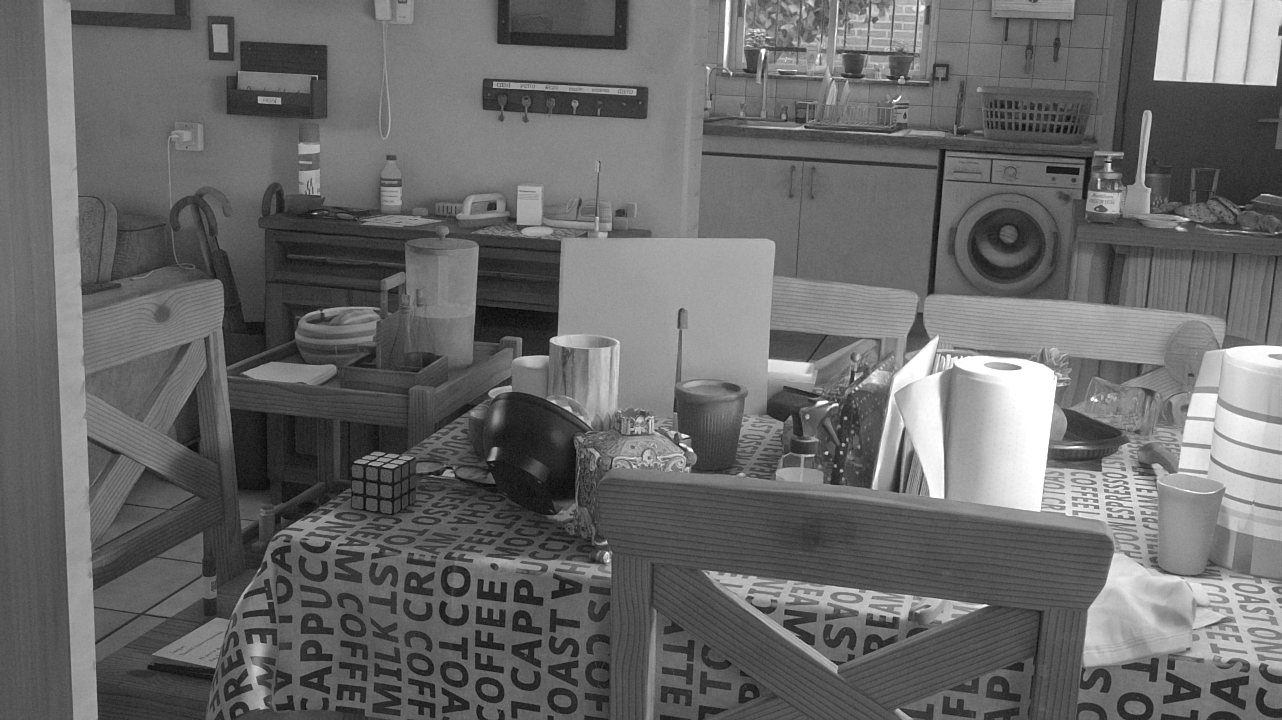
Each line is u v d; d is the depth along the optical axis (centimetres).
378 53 423.5
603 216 403.4
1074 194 666.1
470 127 421.0
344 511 177.8
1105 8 701.0
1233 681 145.1
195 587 362.3
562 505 177.8
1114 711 148.5
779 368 244.6
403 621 165.8
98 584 213.9
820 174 691.3
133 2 438.2
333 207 429.1
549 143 416.3
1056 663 140.0
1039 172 667.6
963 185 677.2
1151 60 701.0
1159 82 702.0
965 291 686.2
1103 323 247.9
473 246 269.7
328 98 429.9
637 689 151.3
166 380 229.7
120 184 451.9
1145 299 385.4
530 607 162.0
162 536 228.4
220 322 241.5
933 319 254.1
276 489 423.2
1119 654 147.0
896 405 181.1
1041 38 710.6
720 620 148.0
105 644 328.2
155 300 224.8
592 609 160.3
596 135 412.5
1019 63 715.2
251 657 163.6
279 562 168.9
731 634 148.1
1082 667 148.5
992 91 669.1
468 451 204.8
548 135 415.9
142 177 449.6
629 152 411.1
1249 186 701.2
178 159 445.5
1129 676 147.5
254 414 431.0
